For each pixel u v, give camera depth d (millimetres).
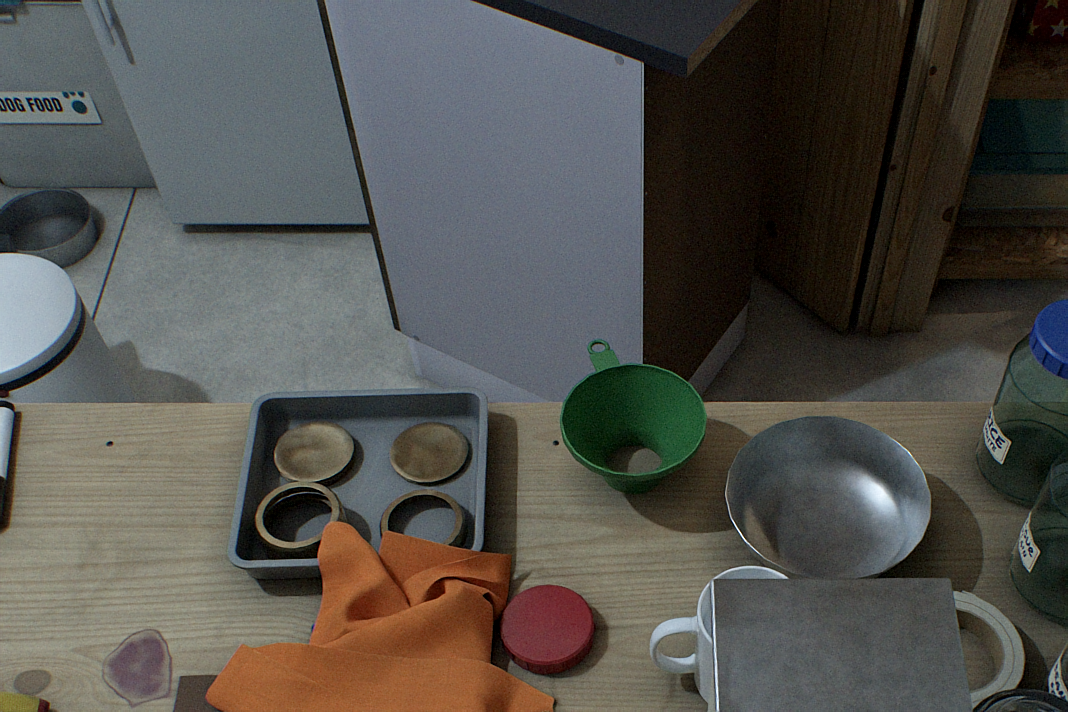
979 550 1037
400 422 1101
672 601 1007
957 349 2332
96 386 1854
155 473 1073
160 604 1001
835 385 2280
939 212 2109
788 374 2293
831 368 2302
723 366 2303
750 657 768
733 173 1895
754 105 1848
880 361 2313
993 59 1861
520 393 2149
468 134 1716
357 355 2309
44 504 1054
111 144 2458
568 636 967
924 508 1001
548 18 1487
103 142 2453
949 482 1076
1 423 1081
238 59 2127
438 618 942
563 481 1073
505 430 1103
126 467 1076
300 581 1014
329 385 2268
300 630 988
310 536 1035
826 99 2002
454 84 1655
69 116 2393
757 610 787
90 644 980
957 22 1795
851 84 1939
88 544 1032
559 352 1996
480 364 2145
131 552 1028
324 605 984
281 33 2086
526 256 1854
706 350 2162
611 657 978
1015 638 962
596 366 1055
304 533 1036
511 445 1094
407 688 940
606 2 1485
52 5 2192
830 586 797
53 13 2206
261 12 2053
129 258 2445
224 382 2270
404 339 2333
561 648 961
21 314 1758
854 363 2310
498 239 1857
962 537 1044
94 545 1031
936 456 1091
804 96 2039
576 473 1077
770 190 2252
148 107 2206
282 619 994
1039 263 2339
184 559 1025
